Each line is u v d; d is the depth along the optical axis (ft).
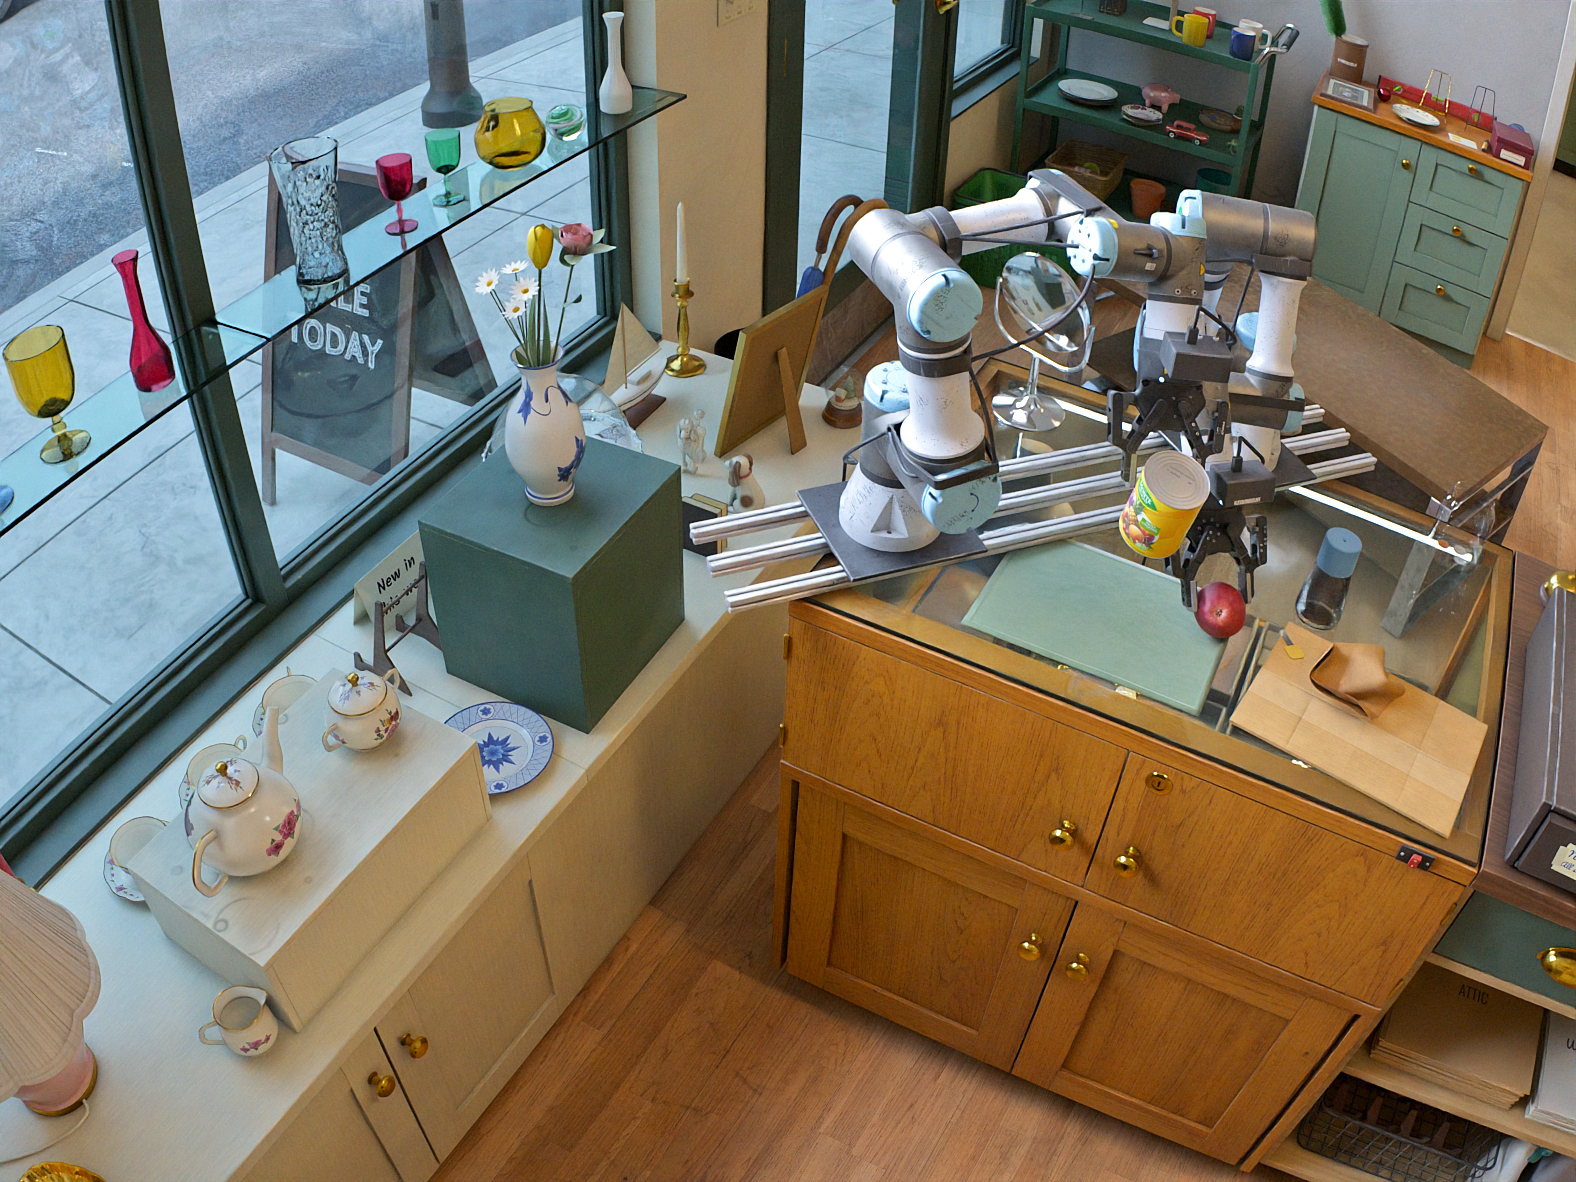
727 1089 6.660
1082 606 4.988
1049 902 5.385
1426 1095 5.011
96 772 5.774
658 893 7.621
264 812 4.646
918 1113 6.541
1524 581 5.165
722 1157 6.355
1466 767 4.328
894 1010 6.564
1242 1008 5.184
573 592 5.508
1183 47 11.579
